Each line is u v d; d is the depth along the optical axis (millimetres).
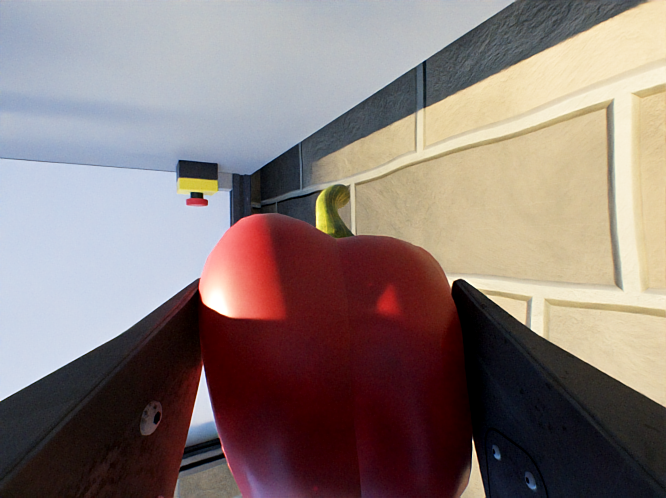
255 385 68
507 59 313
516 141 306
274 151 551
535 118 291
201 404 737
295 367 67
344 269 77
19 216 588
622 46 237
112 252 655
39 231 601
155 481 67
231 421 71
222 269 75
